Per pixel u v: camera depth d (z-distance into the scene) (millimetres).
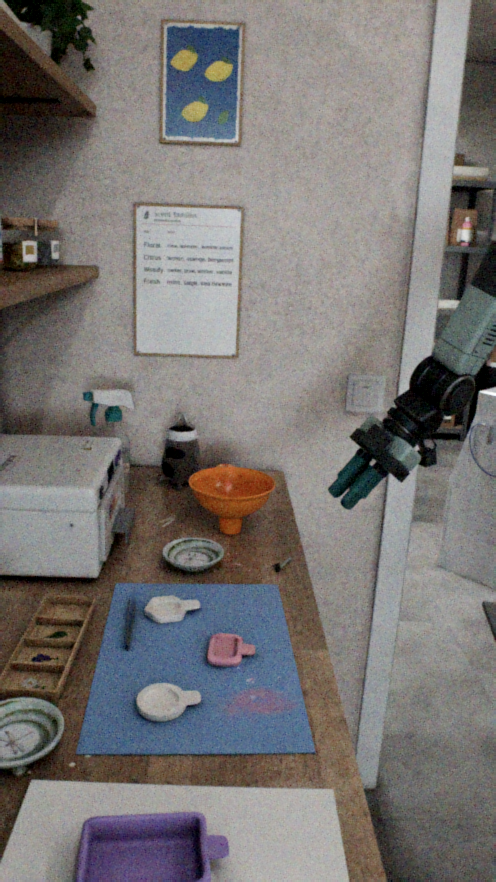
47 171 1295
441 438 5003
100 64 1241
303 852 535
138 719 694
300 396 1441
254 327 1395
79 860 487
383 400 1448
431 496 3836
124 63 1241
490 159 4793
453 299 4857
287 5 1218
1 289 742
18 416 1440
